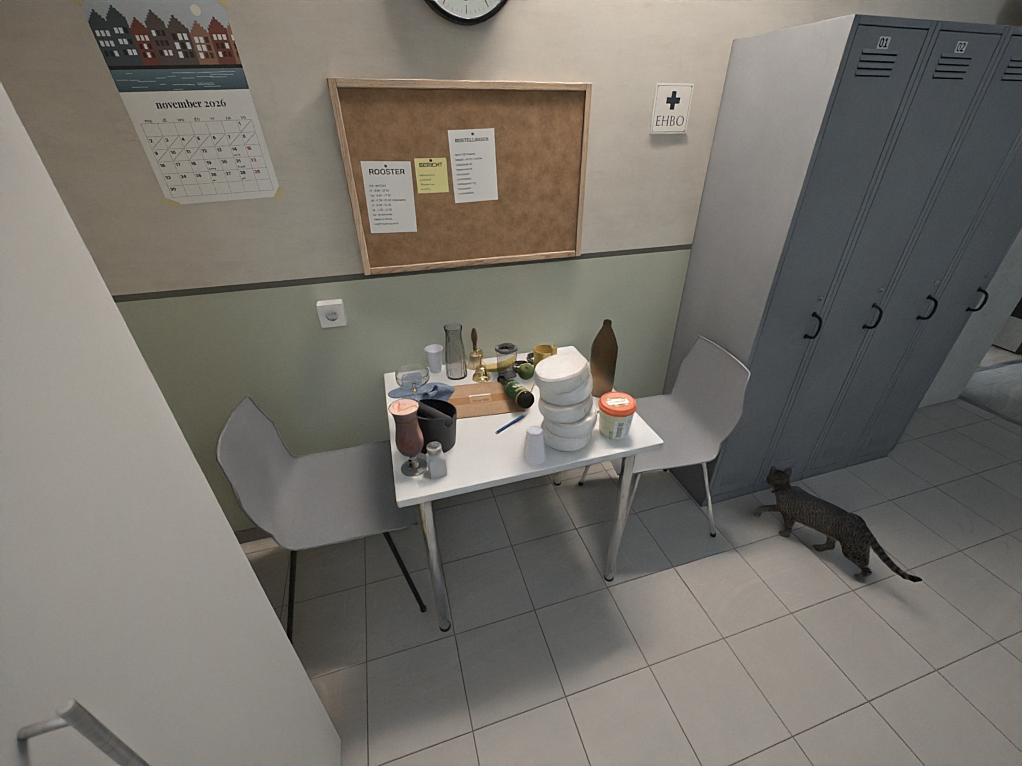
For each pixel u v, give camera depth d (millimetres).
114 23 1040
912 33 1185
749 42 1417
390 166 1347
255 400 1605
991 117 1411
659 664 1472
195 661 617
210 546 713
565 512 2041
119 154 1159
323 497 1522
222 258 1349
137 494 552
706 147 1642
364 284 1516
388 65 1236
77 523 450
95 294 536
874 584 1723
